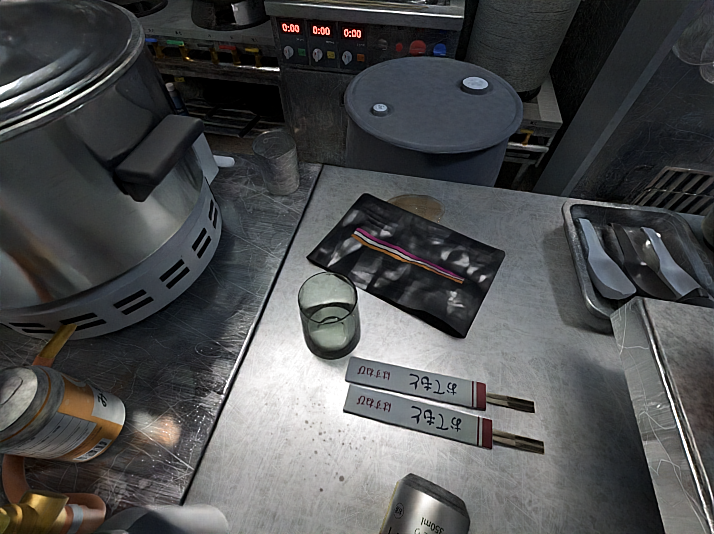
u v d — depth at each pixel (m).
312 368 0.394
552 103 1.426
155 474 0.332
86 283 0.318
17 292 0.296
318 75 1.278
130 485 0.327
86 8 0.324
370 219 0.520
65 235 0.278
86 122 0.250
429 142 0.767
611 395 0.375
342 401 0.372
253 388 0.380
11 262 0.270
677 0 0.855
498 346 0.409
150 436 0.352
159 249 0.369
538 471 0.333
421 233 0.511
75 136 0.248
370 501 0.319
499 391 0.378
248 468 0.335
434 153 0.756
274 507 0.317
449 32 1.090
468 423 0.354
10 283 0.285
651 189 1.303
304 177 0.591
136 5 1.388
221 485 0.327
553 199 0.558
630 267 0.461
